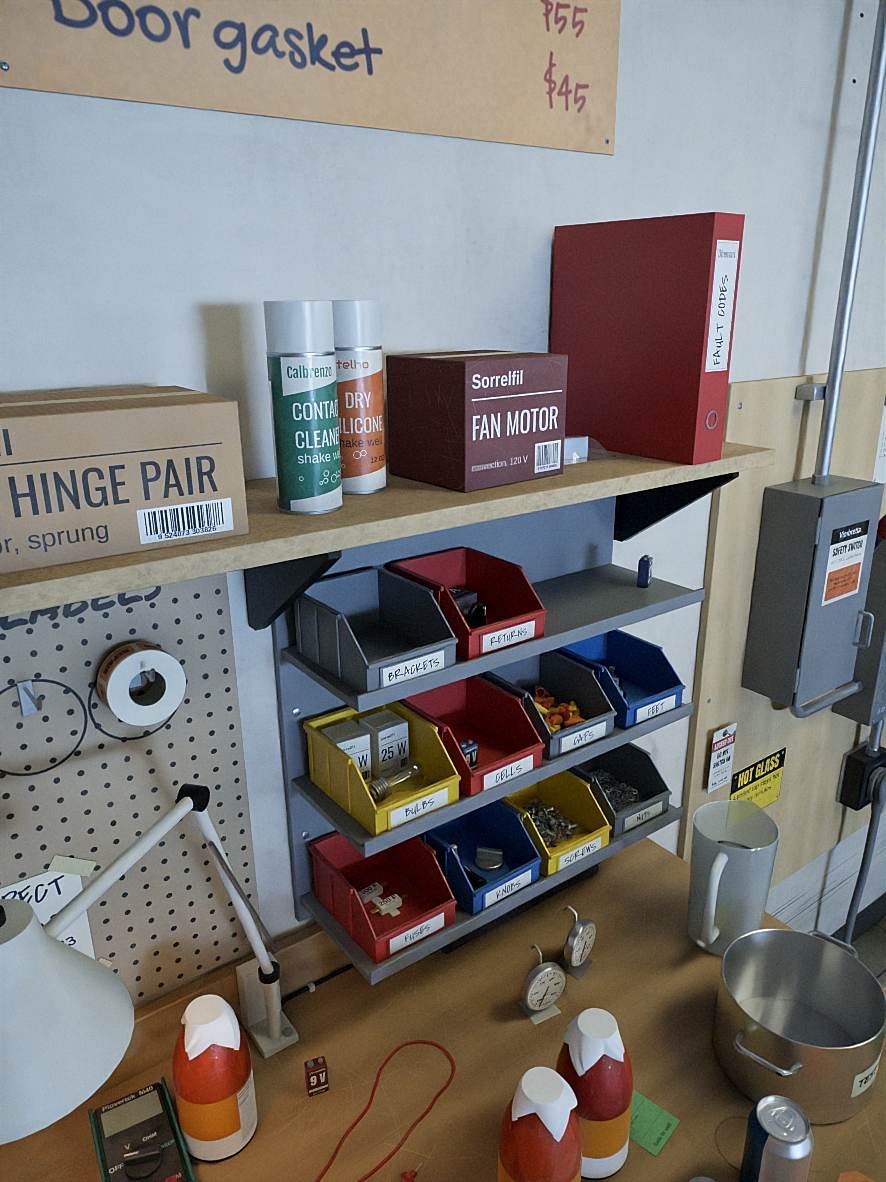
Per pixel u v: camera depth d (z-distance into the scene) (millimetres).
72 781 941
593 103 1149
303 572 886
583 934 1226
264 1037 1125
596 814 1297
